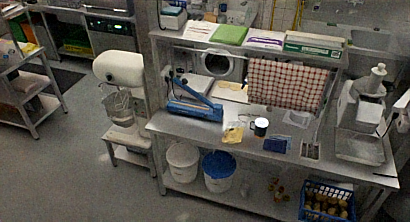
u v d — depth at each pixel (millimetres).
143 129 2553
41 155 3074
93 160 3023
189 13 3686
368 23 3401
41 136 3294
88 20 3801
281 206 2383
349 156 1785
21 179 2833
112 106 2691
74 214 2545
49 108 3365
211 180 2348
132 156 2854
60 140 3246
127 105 2664
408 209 2046
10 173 2889
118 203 2632
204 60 3703
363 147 1928
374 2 3243
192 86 2309
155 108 2316
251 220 2504
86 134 3321
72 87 4042
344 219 2106
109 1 3564
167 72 2183
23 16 4636
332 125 2094
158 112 2211
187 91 2078
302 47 1604
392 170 1782
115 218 2517
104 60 2194
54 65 4502
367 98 1887
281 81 1746
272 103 1921
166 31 1863
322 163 1826
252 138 1998
